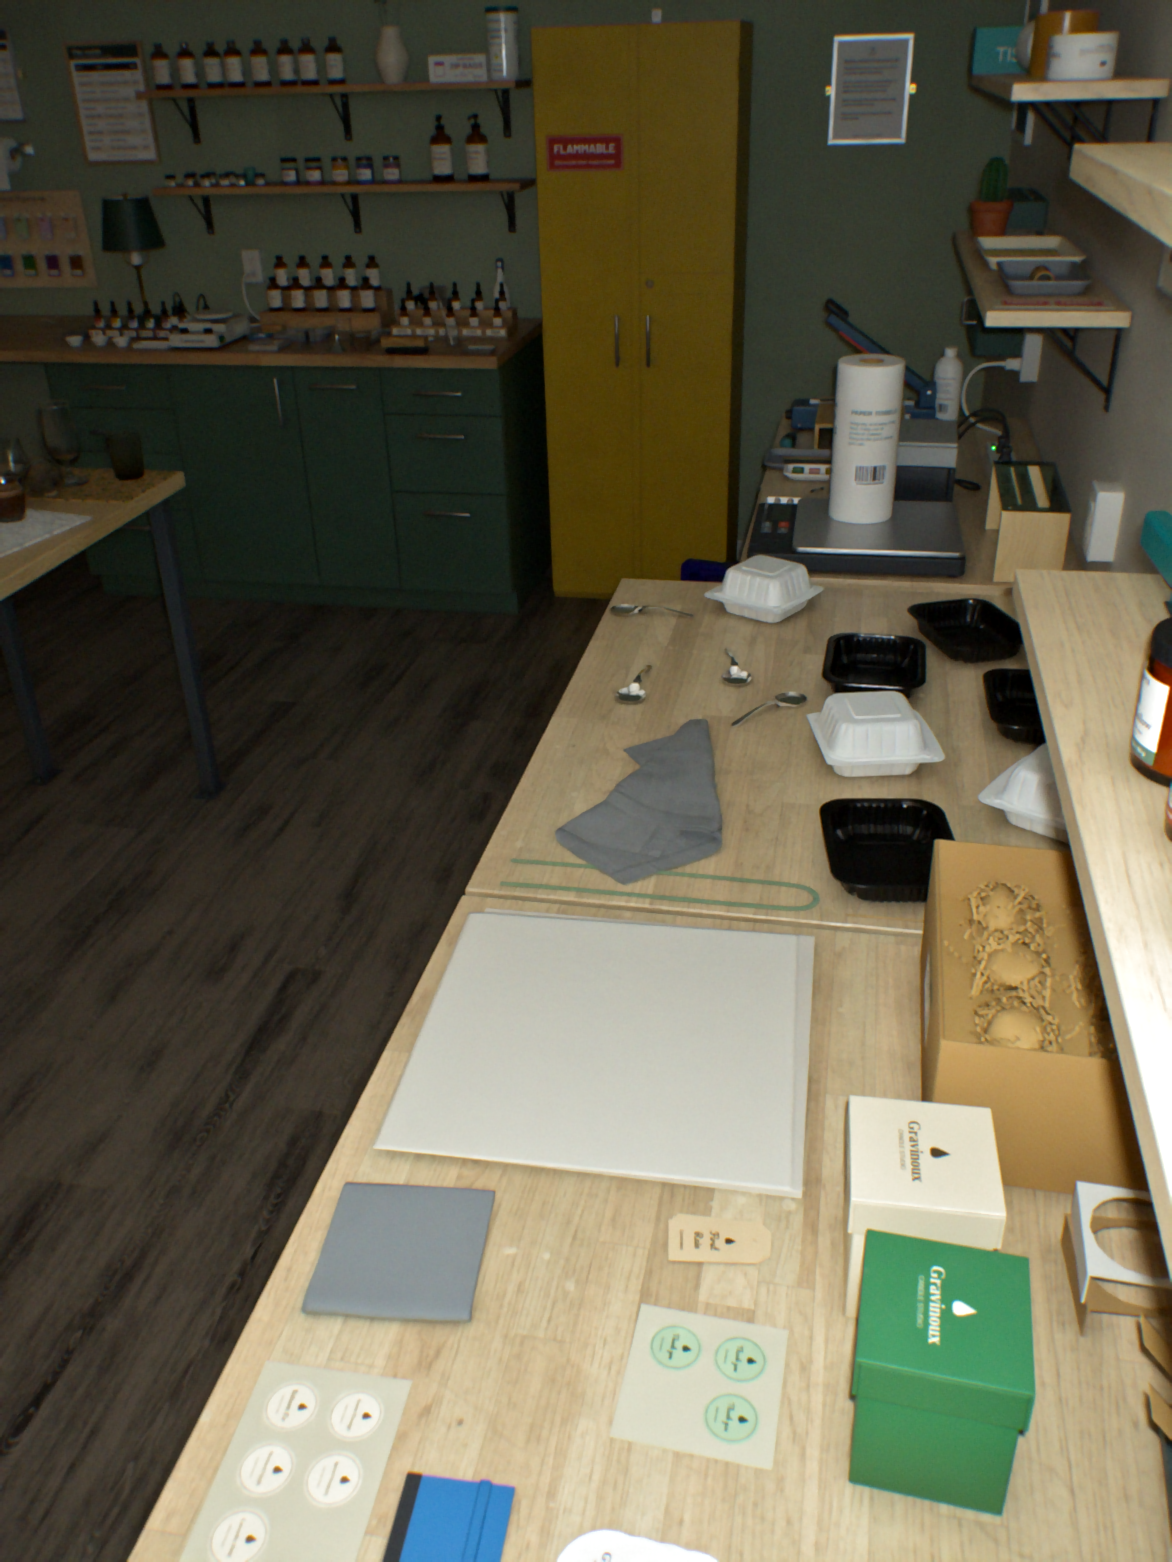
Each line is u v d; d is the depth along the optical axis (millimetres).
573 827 1532
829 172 4273
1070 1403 880
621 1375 908
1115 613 1058
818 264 4412
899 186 4251
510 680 4100
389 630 4492
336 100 4475
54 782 3591
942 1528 808
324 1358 927
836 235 4358
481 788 3494
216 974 2806
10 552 2650
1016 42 2538
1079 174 953
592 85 3894
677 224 4030
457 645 4359
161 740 3799
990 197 2784
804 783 1639
